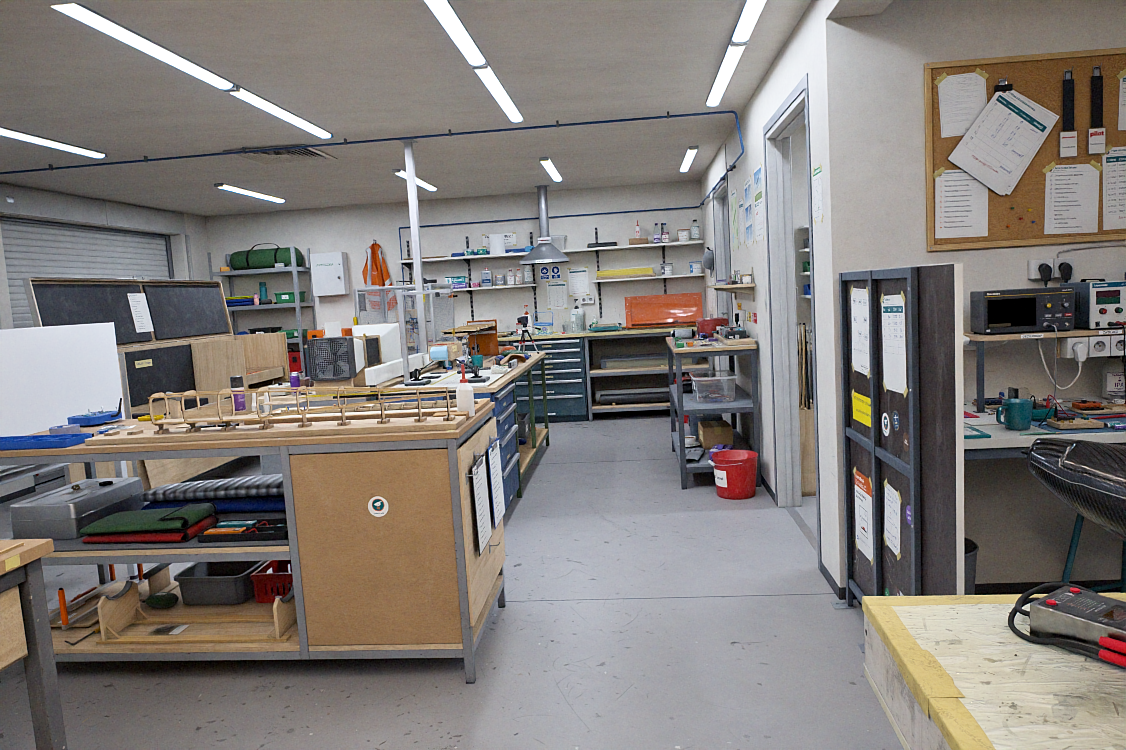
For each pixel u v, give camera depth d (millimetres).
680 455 4897
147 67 3365
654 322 8186
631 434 6894
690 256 8192
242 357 6379
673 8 3053
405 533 2565
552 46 3435
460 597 2568
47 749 1592
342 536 2586
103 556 2671
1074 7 2783
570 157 6291
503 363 5597
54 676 1607
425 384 4406
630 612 3095
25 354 3183
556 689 2525
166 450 2606
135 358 5680
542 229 7860
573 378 7673
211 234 8641
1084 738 716
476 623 2743
